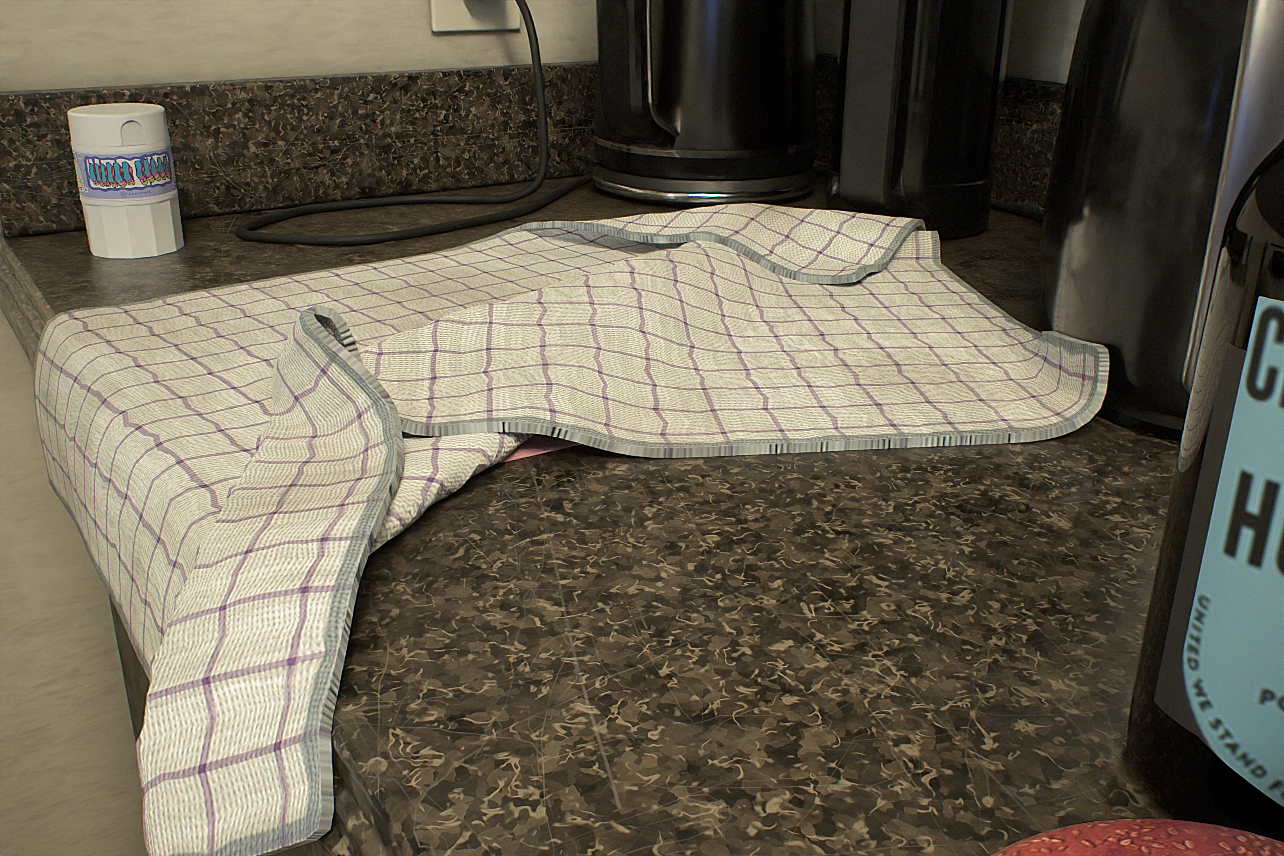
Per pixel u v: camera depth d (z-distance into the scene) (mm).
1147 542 376
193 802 289
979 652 318
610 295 541
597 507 395
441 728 285
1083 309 466
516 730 285
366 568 356
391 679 303
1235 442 226
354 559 325
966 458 436
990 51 714
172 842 289
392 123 834
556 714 291
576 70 899
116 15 738
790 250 665
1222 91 400
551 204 835
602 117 844
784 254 660
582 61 916
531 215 802
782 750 279
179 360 512
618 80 755
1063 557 367
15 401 778
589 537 376
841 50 748
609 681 304
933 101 713
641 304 539
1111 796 265
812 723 288
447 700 295
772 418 459
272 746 287
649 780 268
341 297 602
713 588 347
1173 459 437
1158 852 212
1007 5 716
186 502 387
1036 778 270
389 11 829
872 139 684
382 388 408
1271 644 229
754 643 321
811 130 845
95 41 736
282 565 325
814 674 307
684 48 785
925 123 716
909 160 725
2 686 833
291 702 291
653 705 294
